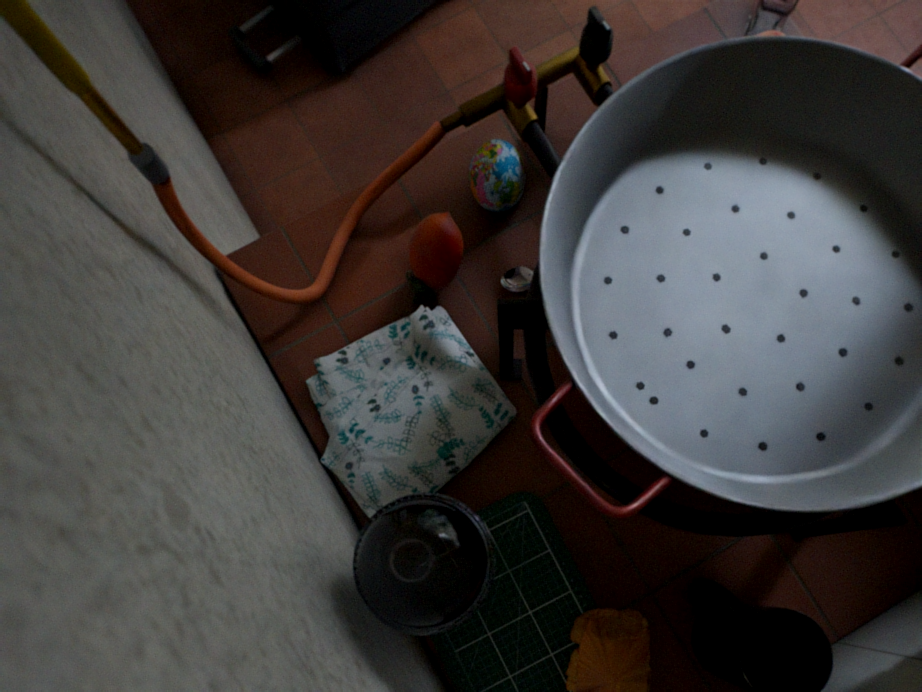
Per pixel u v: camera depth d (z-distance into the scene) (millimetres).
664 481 307
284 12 1153
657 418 358
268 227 1155
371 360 479
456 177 518
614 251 373
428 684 414
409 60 1209
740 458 356
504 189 468
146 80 802
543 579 468
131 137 290
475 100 452
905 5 1240
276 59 1171
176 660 156
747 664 458
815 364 364
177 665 156
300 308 500
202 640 173
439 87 1201
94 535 153
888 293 371
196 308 380
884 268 373
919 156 361
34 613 120
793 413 360
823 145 383
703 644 435
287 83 1198
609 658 423
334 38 1108
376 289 503
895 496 307
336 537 396
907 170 369
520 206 515
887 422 360
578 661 422
